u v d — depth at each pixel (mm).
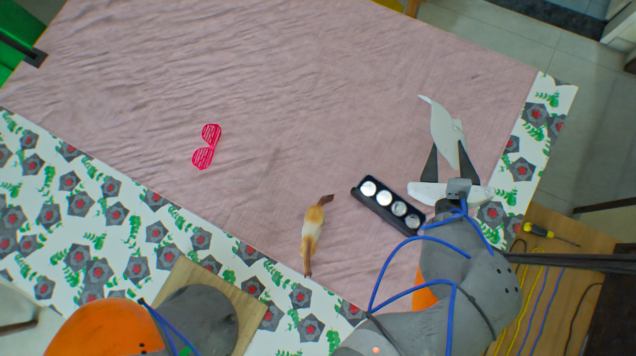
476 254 479
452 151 695
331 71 1070
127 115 1075
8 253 1000
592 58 1941
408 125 1018
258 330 917
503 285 452
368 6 1113
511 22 2018
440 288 487
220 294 913
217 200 1000
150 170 1031
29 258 994
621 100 1879
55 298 965
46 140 1073
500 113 1010
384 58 1069
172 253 974
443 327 406
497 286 446
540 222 1232
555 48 1968
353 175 994
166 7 1154
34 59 1123
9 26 1644
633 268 434
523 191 959
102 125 1072
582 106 1884
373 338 401
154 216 1001
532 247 1215
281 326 916
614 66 1924
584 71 1927
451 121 701
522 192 958
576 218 1693
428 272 515
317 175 1000
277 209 984
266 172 1010
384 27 1093
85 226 1005
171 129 1056
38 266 987
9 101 1109
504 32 2006
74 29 1155
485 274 452
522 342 1151
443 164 986
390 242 947
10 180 1050
